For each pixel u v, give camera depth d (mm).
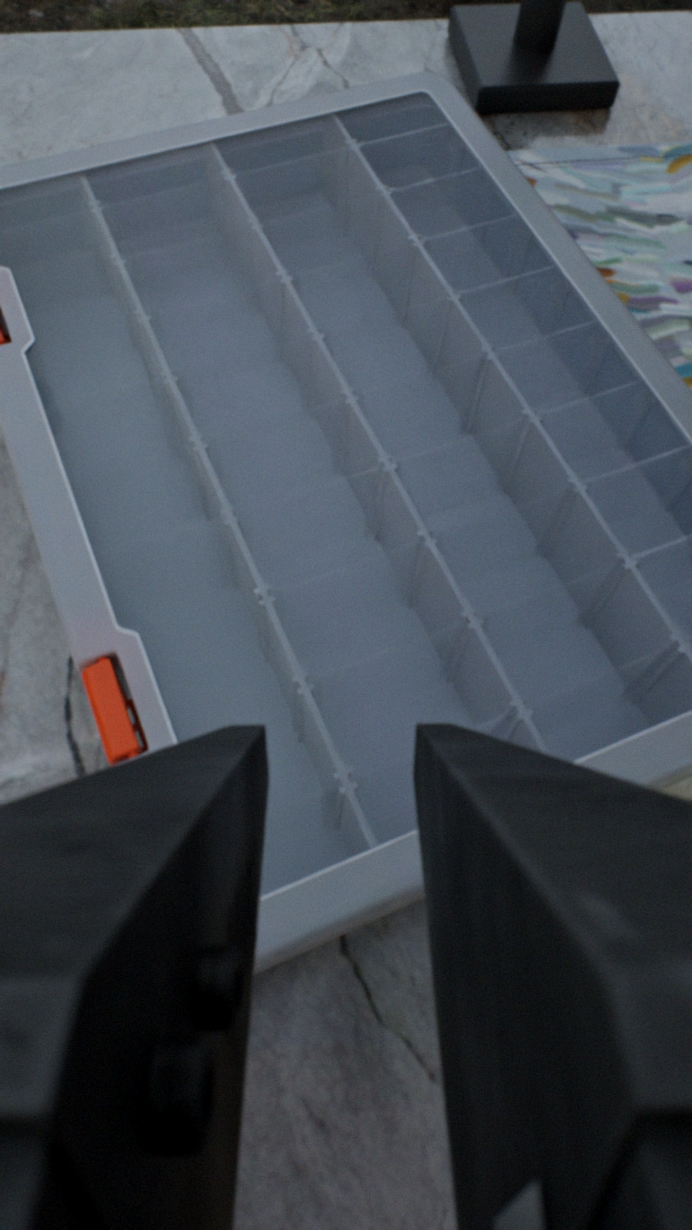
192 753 98
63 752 229
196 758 94
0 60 366
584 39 373
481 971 68
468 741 105
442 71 378
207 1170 69
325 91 367
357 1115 193
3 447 274
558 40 372
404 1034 201
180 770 86
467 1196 76
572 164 351
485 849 65
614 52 390
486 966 65
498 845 60
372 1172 189
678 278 322
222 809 79
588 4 1769
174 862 56
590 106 367
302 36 385
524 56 365
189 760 93
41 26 1645
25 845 58
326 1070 197
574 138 360
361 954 209
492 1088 63
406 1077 197
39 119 349
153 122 352
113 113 353
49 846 57
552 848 56
